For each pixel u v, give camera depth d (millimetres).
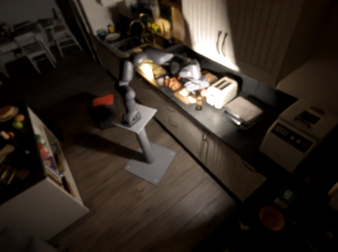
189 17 1511
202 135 1809
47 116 3495
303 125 1179
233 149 1519
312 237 1063
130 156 2675
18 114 2150
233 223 1157
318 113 1228
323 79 1297
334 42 1145
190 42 1662
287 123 1245
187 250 1851
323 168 1317
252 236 1001
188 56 2313
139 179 2421
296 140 1177
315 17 1005
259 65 1214
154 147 2715
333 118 1187
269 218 1148
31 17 5104
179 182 2329
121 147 2802
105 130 3076
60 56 5152
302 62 1259
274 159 1358
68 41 5799
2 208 1508
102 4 2983
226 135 1605
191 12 1465
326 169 1310
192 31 1567
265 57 1151
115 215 2157
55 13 5357
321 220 1112
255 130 1604
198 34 1527
